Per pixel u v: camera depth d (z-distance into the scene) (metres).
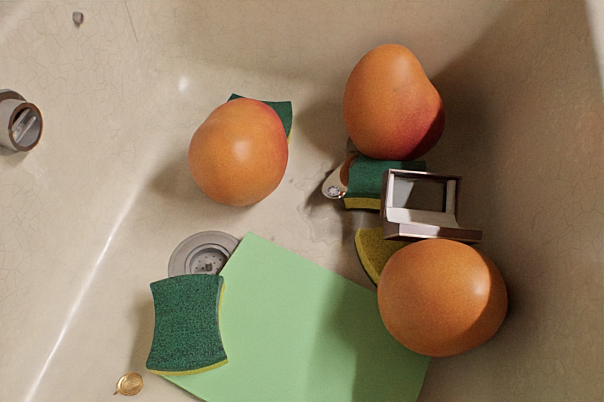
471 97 0.577
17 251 0.388
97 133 0.474
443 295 0.346
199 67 0.622
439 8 0.496
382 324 0.463
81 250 0.475
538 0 0.458
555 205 0.368
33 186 0.393
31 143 0.359
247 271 0.483
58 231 0.440
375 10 0.511
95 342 0.446
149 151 0.566
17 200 0.377
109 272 0.485
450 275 0.350
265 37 0.568
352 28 0.535
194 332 0.419
